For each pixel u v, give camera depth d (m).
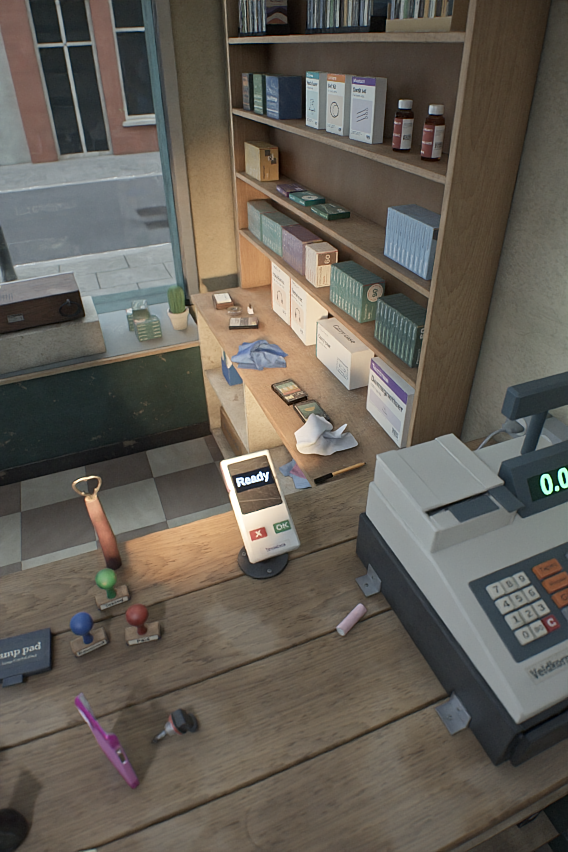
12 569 2.096
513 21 0.806
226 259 2.830
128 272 4.730
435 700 0.739
